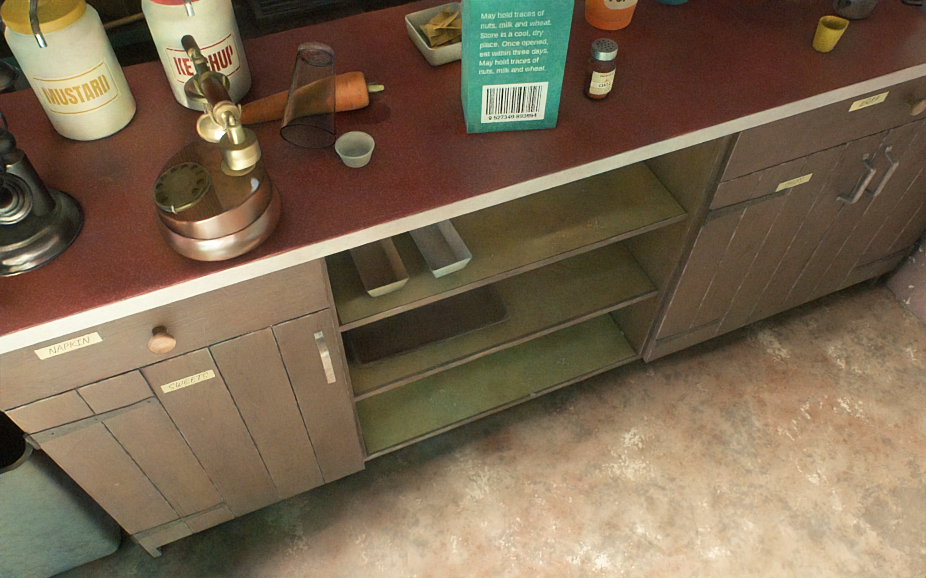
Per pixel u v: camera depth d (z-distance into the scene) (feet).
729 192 4.571
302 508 5.673
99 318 3.183
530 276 5.554
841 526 5.555
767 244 5.327
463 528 5.566
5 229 3.268
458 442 6.012
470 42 3.389
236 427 4.404
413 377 5.017
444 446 5.990
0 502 4.324
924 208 5.948
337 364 4.315
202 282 3.261
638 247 5.574
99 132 3.775
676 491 5.737
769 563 5.387
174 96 4.043
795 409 6.180
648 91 4.044
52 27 3.329
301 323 3.883
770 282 5.866
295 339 3.969
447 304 5.382
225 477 4.812
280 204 3.384
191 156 3.292
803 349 6.557
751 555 5.424
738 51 4.276
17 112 3.965
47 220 3.301
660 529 5.550
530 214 4.788
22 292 3.189
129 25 8.797
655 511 5.638
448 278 4.455
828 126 4.436
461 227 4.719
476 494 5.733
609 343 6.186
